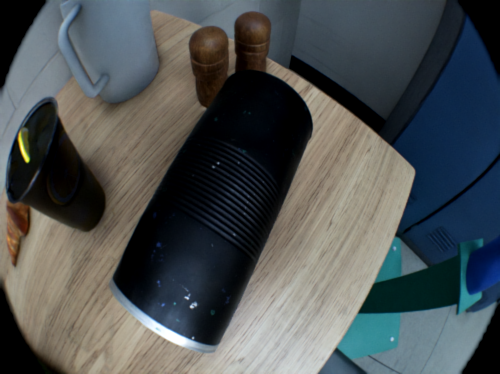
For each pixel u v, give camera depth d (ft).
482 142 1.246
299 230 0.840
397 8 2.117
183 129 0.969
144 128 0.966
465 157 1.542
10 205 0.617
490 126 1.053
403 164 0.965
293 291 0.764
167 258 0.468
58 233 0.771
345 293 0.762
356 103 3.972
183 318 0.443
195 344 0.452
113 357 0.621
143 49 0.881
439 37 1.573
